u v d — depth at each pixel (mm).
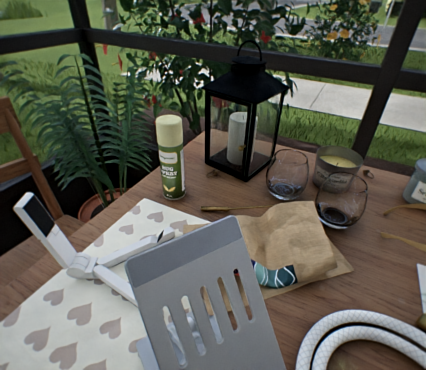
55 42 1081
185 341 226
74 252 442
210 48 972
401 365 359
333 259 426
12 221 1153
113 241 508
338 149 689
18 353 350
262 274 437
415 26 710
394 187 689
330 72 848
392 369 355
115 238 514
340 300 431
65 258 419
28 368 336
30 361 343
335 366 355
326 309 418
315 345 364
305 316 408
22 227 1201
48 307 402
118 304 410
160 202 605
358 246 524
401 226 574
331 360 361
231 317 402
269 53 896
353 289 448
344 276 468
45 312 396
